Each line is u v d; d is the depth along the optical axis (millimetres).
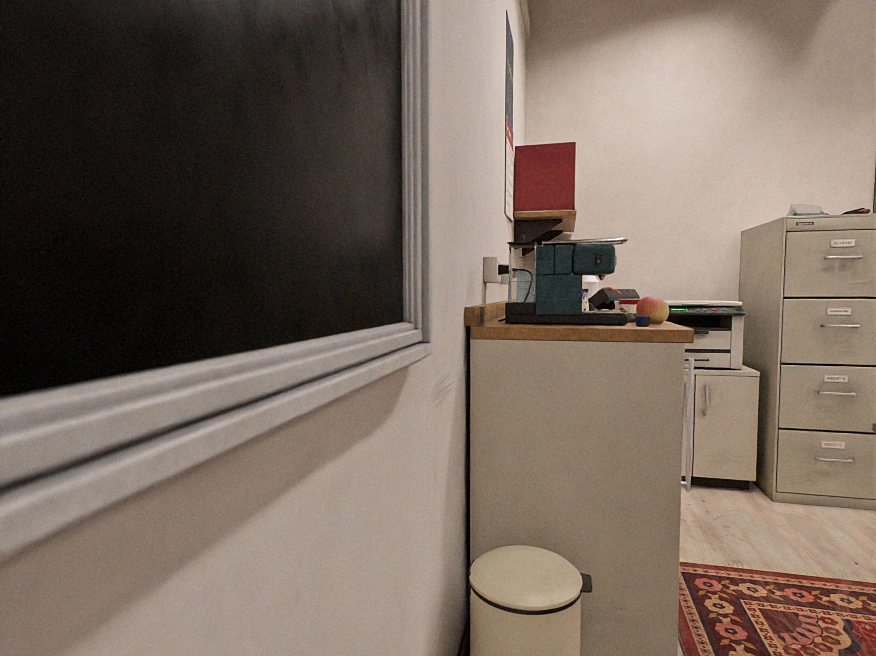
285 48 494
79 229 289
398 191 829
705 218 3151
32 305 264
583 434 1381
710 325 2906
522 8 2951
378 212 742
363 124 684
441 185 1150
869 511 2489
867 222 2427
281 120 489
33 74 264
